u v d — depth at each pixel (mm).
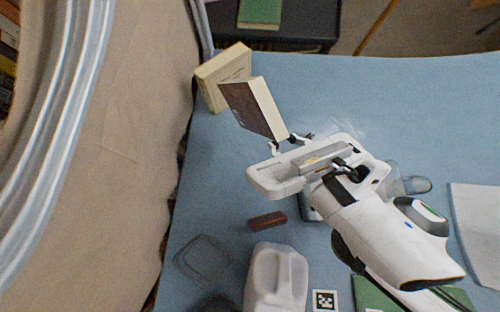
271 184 392
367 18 2040
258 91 419
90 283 422
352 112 851
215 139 829
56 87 268
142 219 569
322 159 359
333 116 847
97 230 404
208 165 803
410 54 1940
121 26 417
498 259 710
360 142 820
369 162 340
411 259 295
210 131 837
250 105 471
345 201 343
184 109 785
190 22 793
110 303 473
